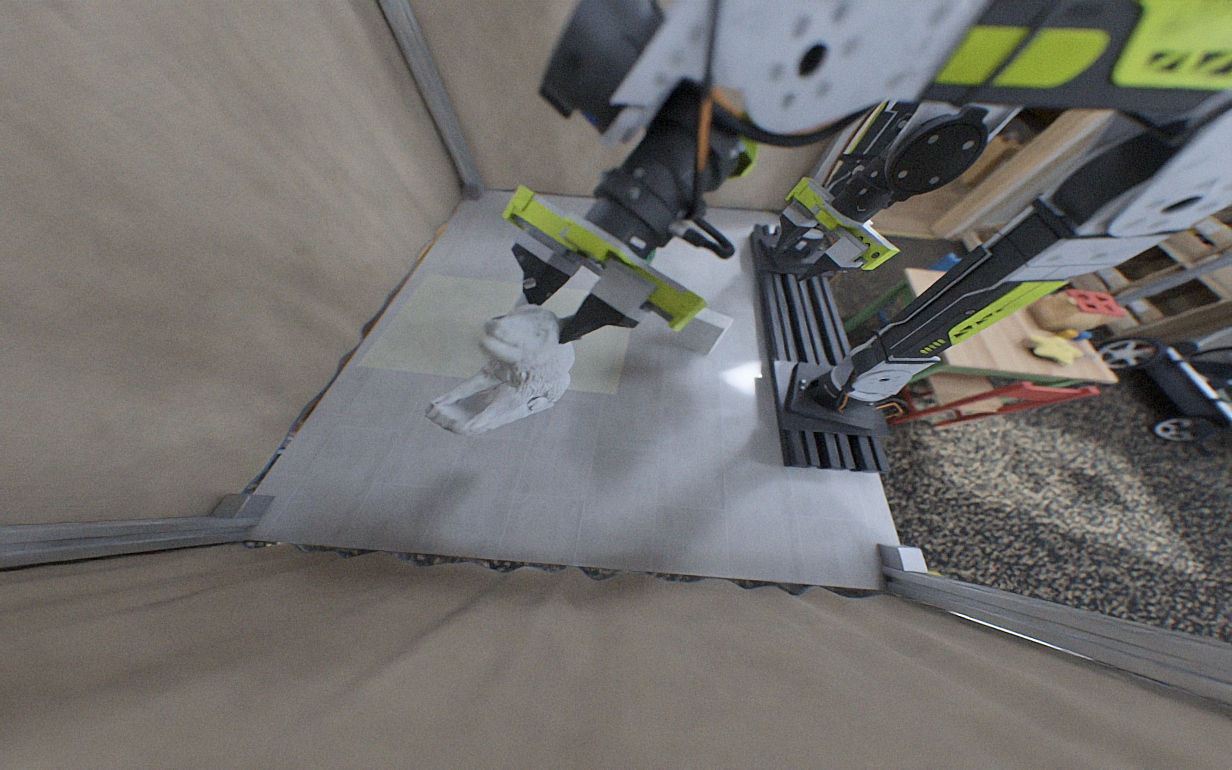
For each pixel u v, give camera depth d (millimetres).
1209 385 1409
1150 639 223
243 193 415
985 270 254
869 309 1569
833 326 645
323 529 443
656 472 504
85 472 319
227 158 394
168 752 117
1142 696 209
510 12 580
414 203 717
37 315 281
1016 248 231
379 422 530
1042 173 1826
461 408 265
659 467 509
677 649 217
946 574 1173
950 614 366
